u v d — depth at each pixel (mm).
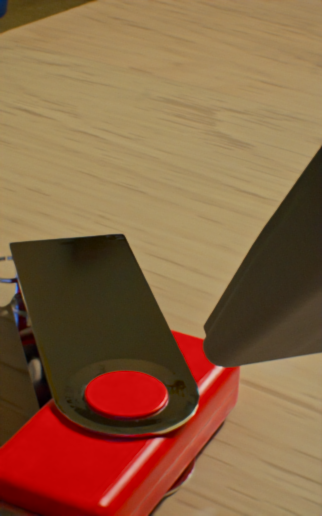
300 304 71
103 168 229
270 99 266
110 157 234
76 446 135
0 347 171
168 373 148
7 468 131
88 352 152
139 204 215
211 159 235
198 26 315
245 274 76
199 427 145
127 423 139
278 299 72
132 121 251
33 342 172
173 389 145
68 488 128
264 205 217
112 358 151
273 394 163
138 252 199
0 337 174
